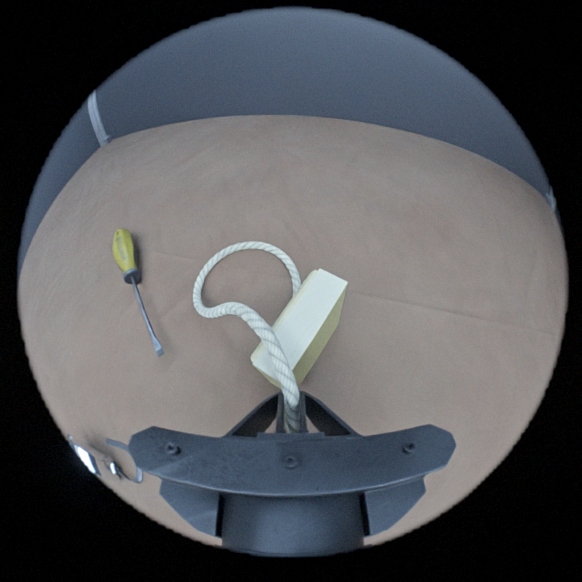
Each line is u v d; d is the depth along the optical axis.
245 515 0.056
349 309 0.258
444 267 0.275
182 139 0.502
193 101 0.509
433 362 0.220
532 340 0.207
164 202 0.375
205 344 0.248
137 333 0.258
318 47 0.337
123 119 0.564
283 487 0.054
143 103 0.511
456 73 0.260
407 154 0.404
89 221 0.386
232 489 0.052
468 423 0.180
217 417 0.210
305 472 0.059
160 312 0.270
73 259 0.336
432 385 0.209
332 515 0.055
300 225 0.321
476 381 0.202
